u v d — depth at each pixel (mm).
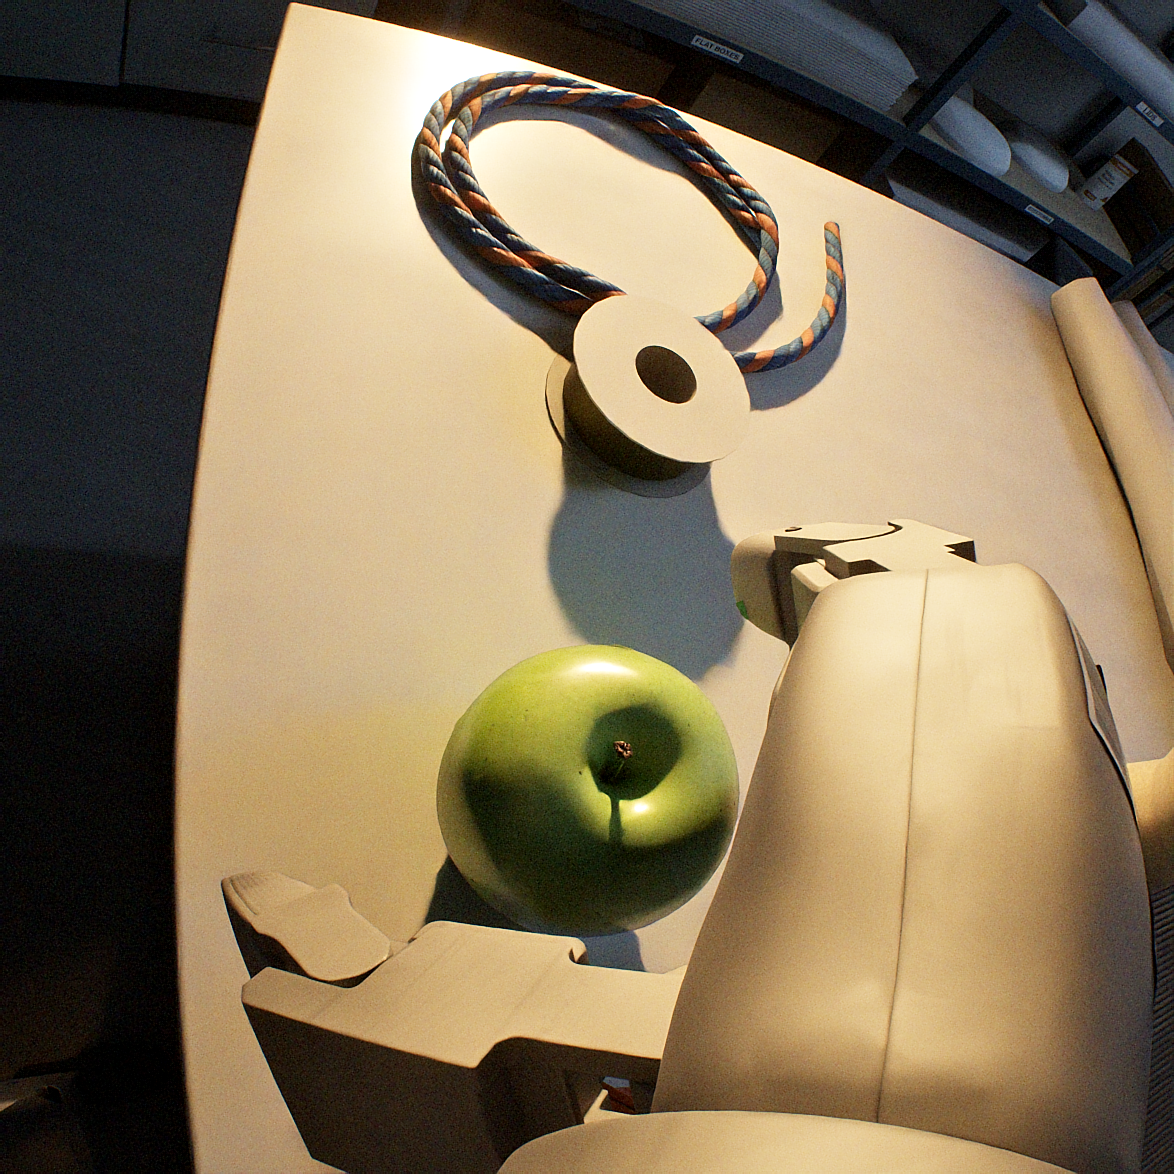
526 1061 76
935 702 70
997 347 537
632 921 202
